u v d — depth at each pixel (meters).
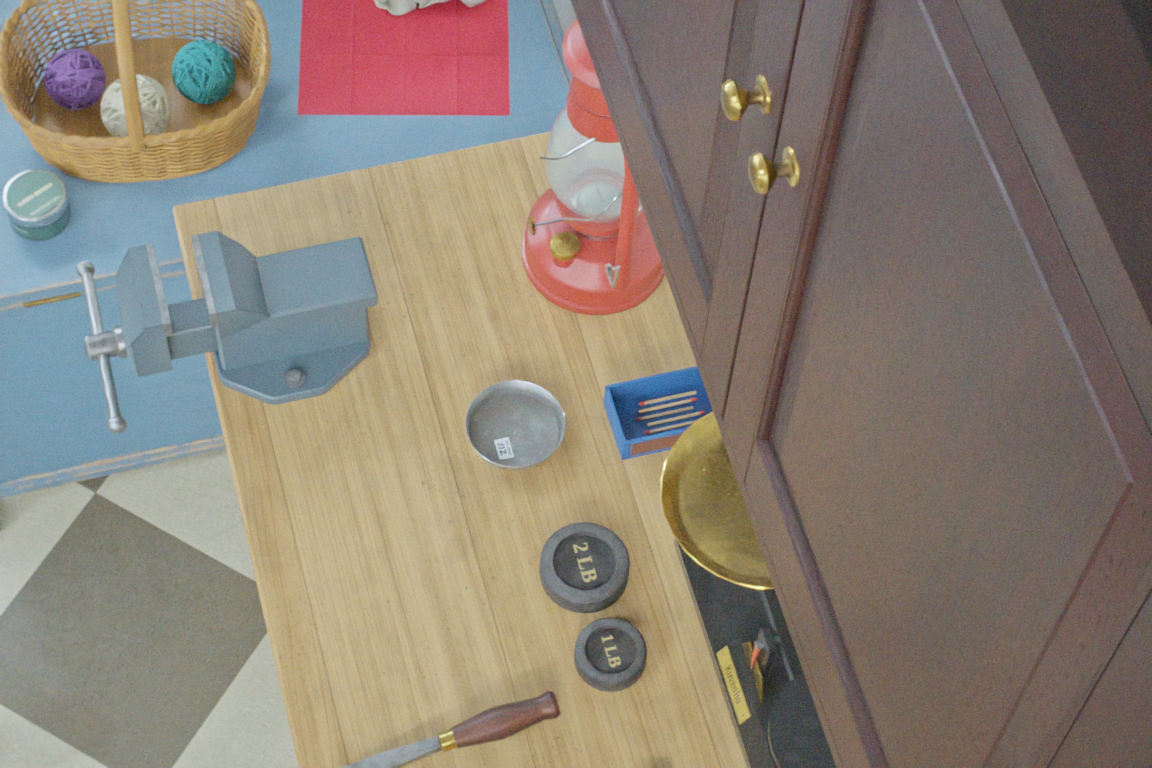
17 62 2.727
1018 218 1.065
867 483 1.381
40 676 2.968
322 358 2.273
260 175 2.738
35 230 2.658
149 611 3.019
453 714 2.106
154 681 2.970
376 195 2.390
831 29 1.264
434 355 2.296
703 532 2.049
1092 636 1.093
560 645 2.144
